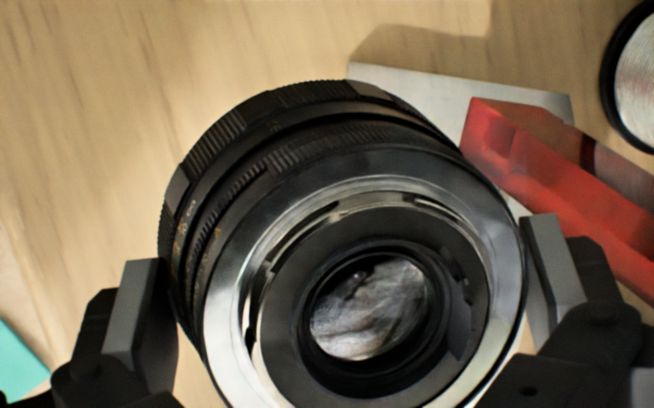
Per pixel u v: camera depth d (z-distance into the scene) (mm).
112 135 379
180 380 410
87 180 381
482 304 250
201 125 386
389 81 393
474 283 248
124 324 240
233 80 384
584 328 219
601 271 245
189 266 247
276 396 244
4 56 363
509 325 260
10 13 360
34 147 374
